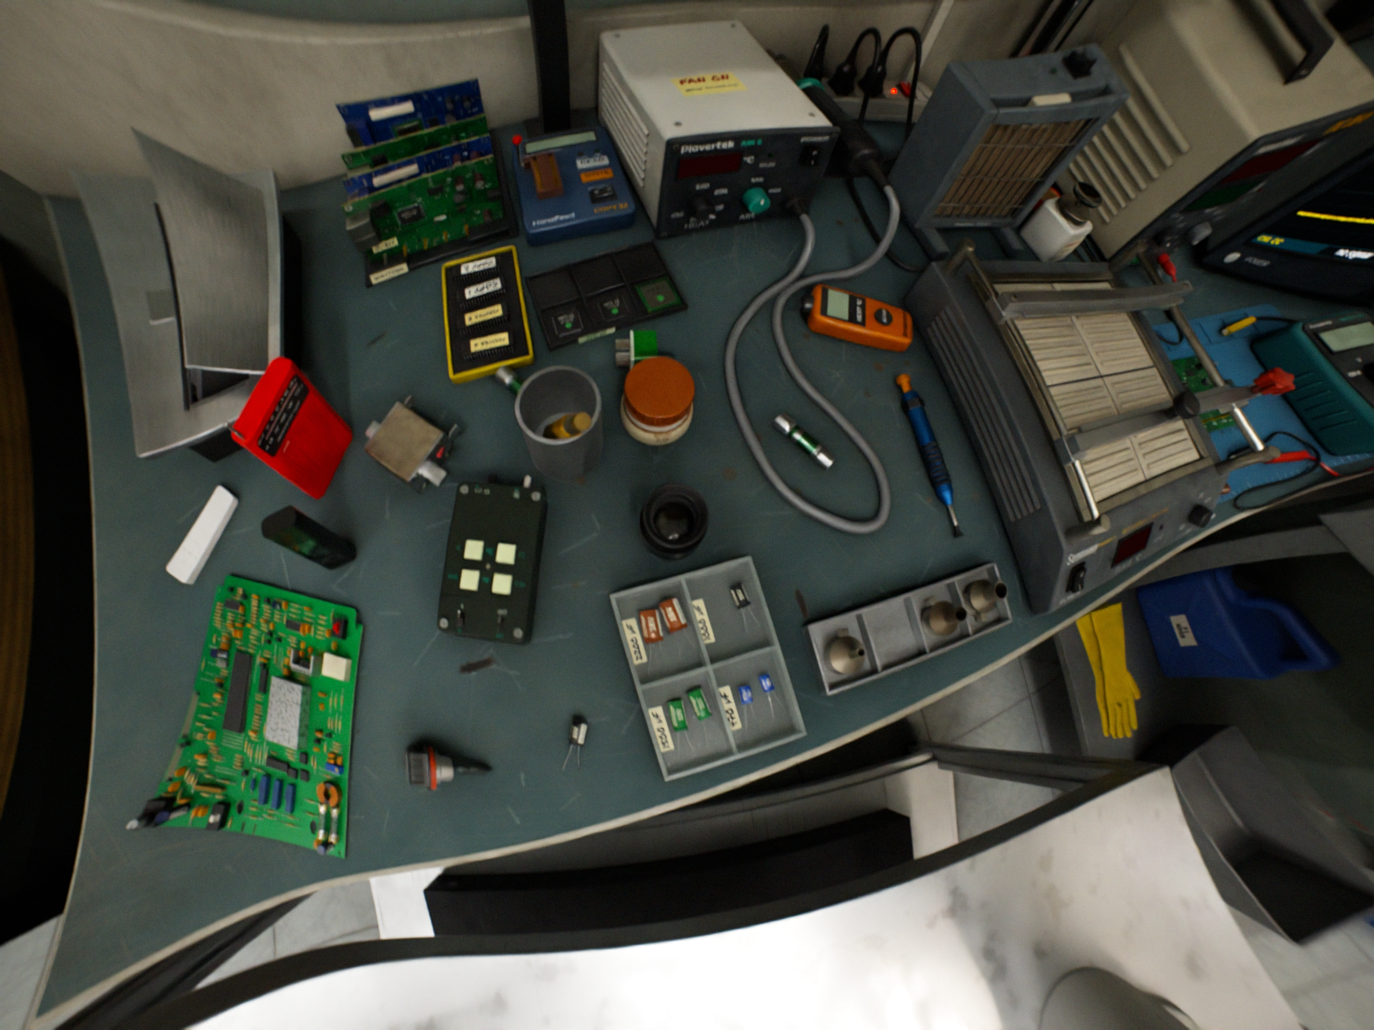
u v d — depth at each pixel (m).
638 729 0.385
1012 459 0.413
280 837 0.323
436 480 0.394
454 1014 0.379
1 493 0.395
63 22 0.363
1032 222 0.531
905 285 0.508
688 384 0.402
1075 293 0.383
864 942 0.435
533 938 0.441
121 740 0.328
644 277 0.465
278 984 0.375
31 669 0.406
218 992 0.391
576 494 0.420
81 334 0.403
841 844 0.868
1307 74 0.447
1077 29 0.593
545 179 0.451
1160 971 0.454
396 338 0.436
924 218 0.488
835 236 0.513
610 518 0.419
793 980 0.420
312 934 0.910
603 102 0.466
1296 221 0.540
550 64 0.423
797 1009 0.412
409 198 0.378
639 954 0.415
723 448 0.442
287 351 0.388
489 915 0.771
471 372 0.423
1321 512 0.873
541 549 0.403
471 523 0.381
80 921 0.305
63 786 0.423
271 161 0.441
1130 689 0.989
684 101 0.383
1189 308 0.585
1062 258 0.556
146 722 0.333
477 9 0.411
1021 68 0.371
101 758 0.325
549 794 0.366
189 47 0.373
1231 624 0.845
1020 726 1.206
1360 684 0.910
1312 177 0.526
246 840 0.322
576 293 0.460
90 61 0.376
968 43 0.559
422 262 0.451
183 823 0.317
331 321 0.434
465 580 0.370
